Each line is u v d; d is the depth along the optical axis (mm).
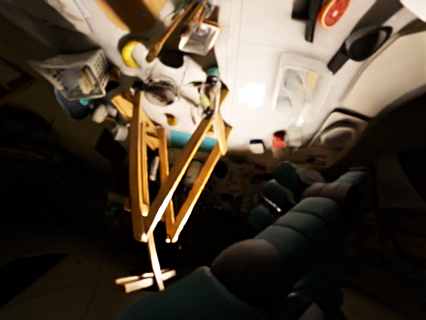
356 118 665
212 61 584
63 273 1685
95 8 367
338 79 531
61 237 3011
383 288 2094
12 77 1585
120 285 367
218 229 6710
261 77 623
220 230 6589
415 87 447
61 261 1950
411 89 453
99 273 1937
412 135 1690
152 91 492
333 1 279
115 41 483
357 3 307
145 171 765
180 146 1218
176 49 544
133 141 636
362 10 316
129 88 735
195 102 799
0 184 4371
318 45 430
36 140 3643
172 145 1217
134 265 3420
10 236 2828
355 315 1636
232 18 417
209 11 399
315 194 54
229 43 507
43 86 1640
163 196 562
